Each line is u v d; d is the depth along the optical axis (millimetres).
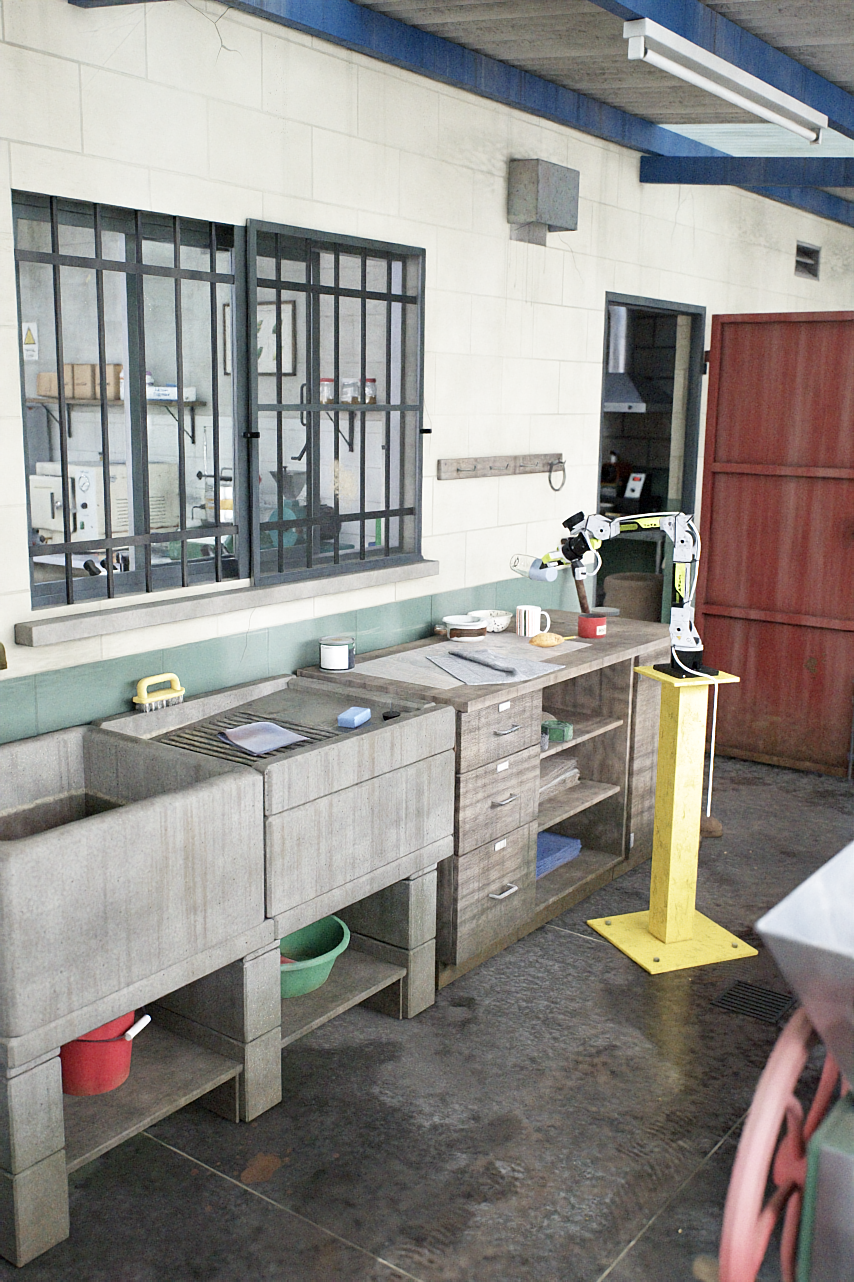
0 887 2206
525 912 3765
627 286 5036
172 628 3296
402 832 3157
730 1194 1361
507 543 4563
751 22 3205
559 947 3827
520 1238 2502
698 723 3721
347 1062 3150
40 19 2747
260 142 3322
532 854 3753
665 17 2917
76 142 2863
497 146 4190
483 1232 2518
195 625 3361
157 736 3181
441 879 3473
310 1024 3039
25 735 2963
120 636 3157
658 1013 3425
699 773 3757
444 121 3943
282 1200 2608
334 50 3502
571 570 4970
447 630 4132
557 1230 2527
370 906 3390
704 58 3092
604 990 3553
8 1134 2341
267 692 3508
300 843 2838
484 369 4300
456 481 4252
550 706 4381
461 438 4243
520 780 3638
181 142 3108
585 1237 2507
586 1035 3302
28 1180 2380
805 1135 1537
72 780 2993
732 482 5679
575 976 3637
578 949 3816
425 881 3342
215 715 3335
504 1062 3162
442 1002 3470
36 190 2795
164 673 3233
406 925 3321
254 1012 2848
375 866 3083
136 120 2989
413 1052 3203
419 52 3638
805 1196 1389
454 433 4206
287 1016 3074
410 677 3600
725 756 5904
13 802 2864
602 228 4817
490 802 3519
